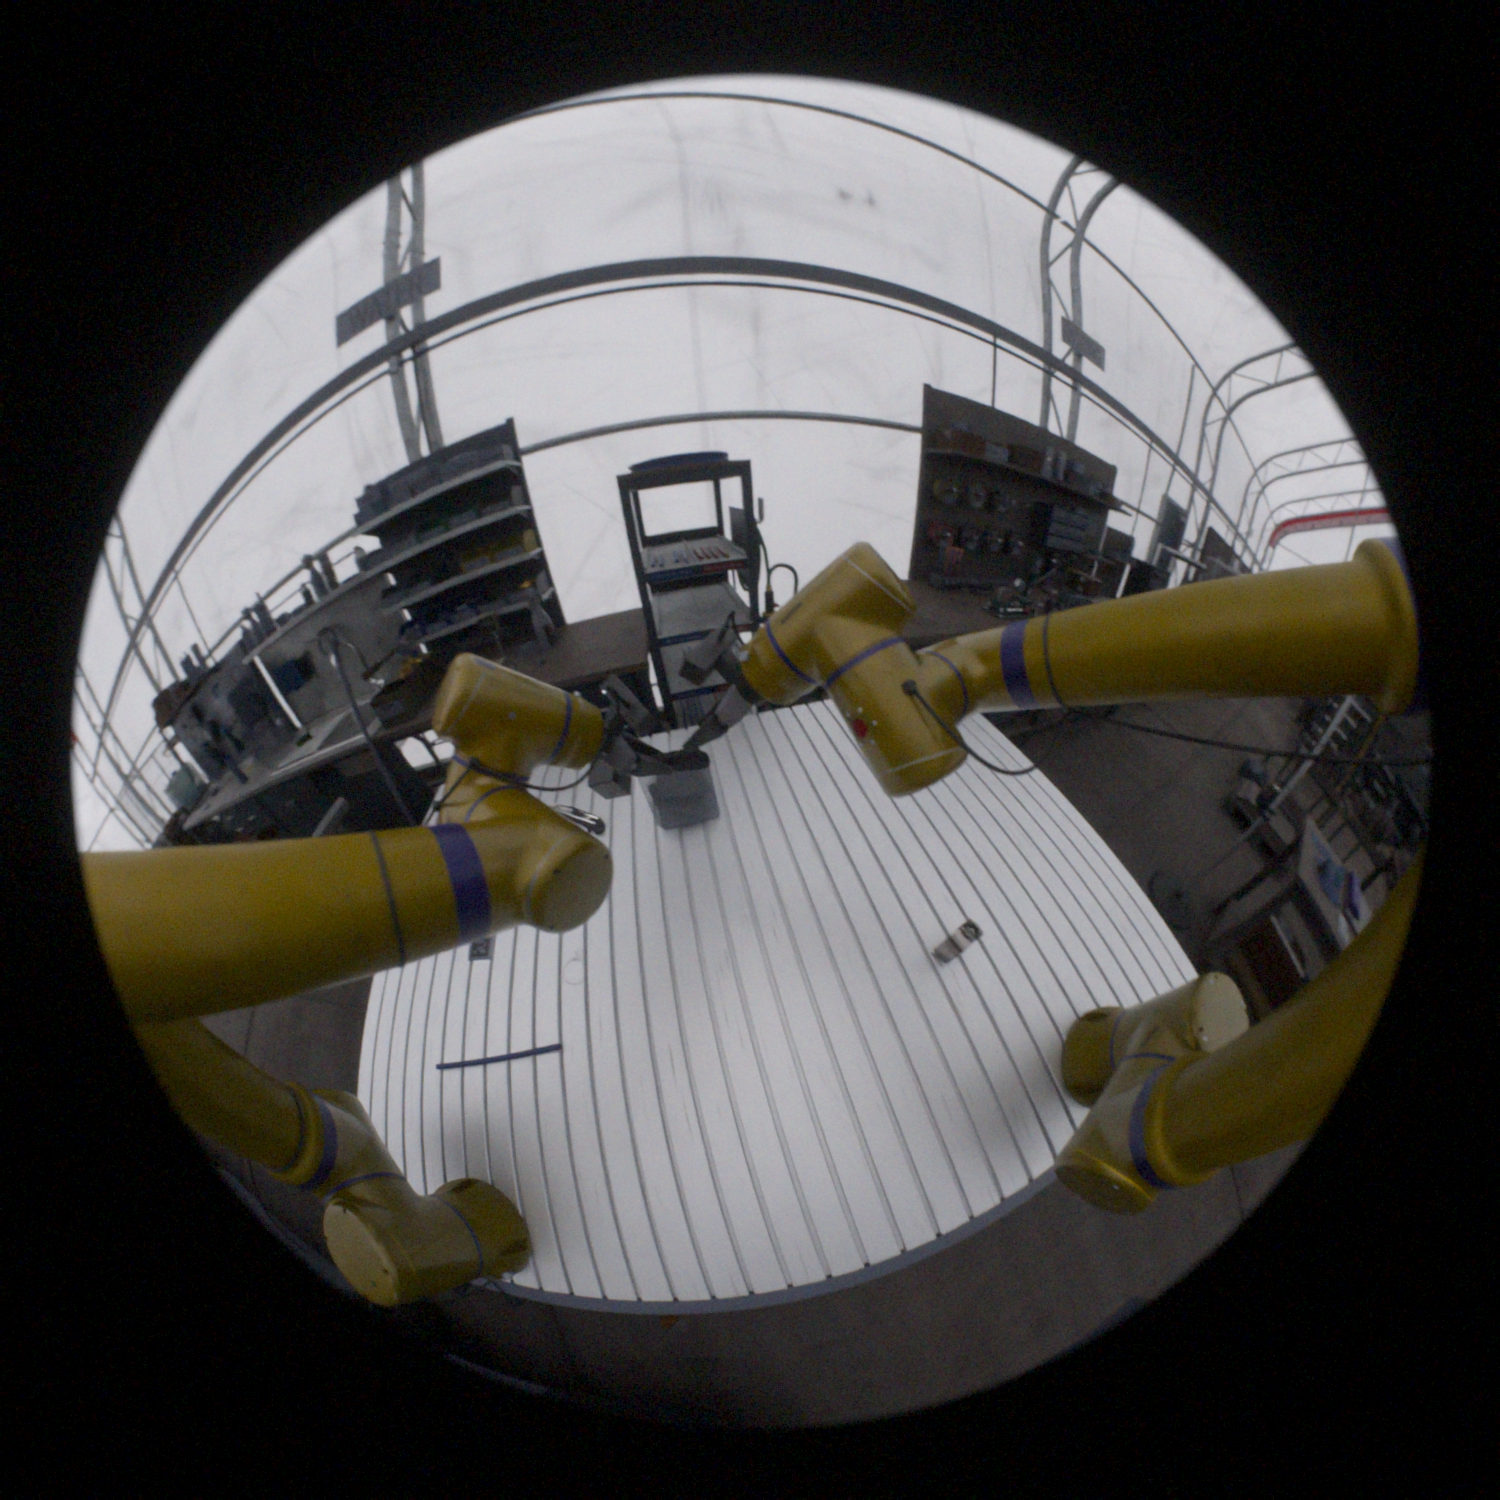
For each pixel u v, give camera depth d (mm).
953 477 1293
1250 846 991
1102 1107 176
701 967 573
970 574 1773
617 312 805
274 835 1169
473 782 307
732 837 796
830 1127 354
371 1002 423
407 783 1139
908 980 527
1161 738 1902
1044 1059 359
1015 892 608
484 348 719
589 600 1762
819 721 1079
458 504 976
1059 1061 344
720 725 443
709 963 575
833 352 1116
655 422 1169
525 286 463
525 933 609
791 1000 518
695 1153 330
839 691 335
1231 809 1187
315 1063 529
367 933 119
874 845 740
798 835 775
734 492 1575
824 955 573
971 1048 417
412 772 1117
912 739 297
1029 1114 295
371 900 127
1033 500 1478
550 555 1539
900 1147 312
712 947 597
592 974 555
